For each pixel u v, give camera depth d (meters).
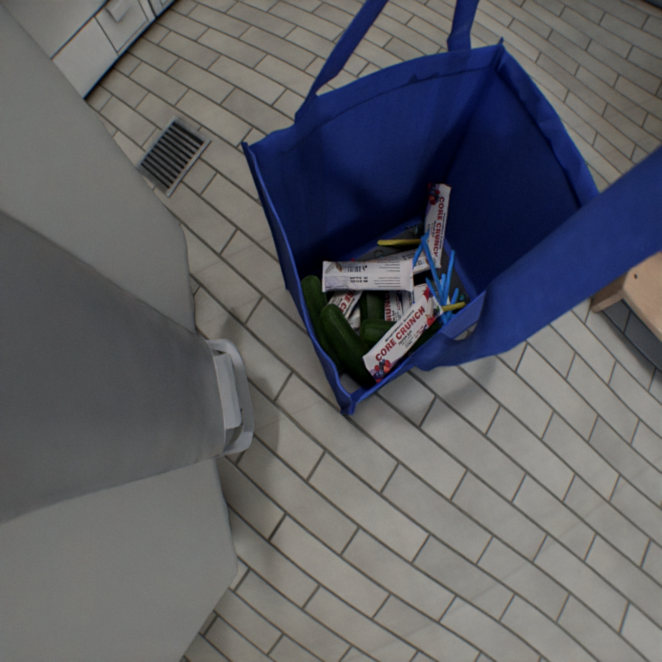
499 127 0.409
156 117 0.765
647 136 0.756
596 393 0.626
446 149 0.511
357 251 0.683
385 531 0.589
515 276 0.169
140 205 0.279
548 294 0.157
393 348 0.542
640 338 0.647
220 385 0.375
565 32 0.830
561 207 0.360
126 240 0.245
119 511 0.167
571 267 0.144
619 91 0.787
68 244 0.167
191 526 0.254
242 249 0.690
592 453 0.602
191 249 0.692
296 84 0.770
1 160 0.125
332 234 0.564
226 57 0.799
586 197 0.311
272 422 0.628
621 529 0.569
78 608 0.119
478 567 0.570
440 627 0.546
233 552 0.327
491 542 0.578
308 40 0.802
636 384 0.627
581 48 0.819
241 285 0.676
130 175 0.262
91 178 0.198
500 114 0.395
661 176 0.104
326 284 0.576
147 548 0.183
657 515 0.572
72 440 0.128
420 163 0.510
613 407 0.619
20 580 0.102
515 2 0.852
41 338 0.119
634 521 0.571
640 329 0.651
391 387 0.638
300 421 0.628
